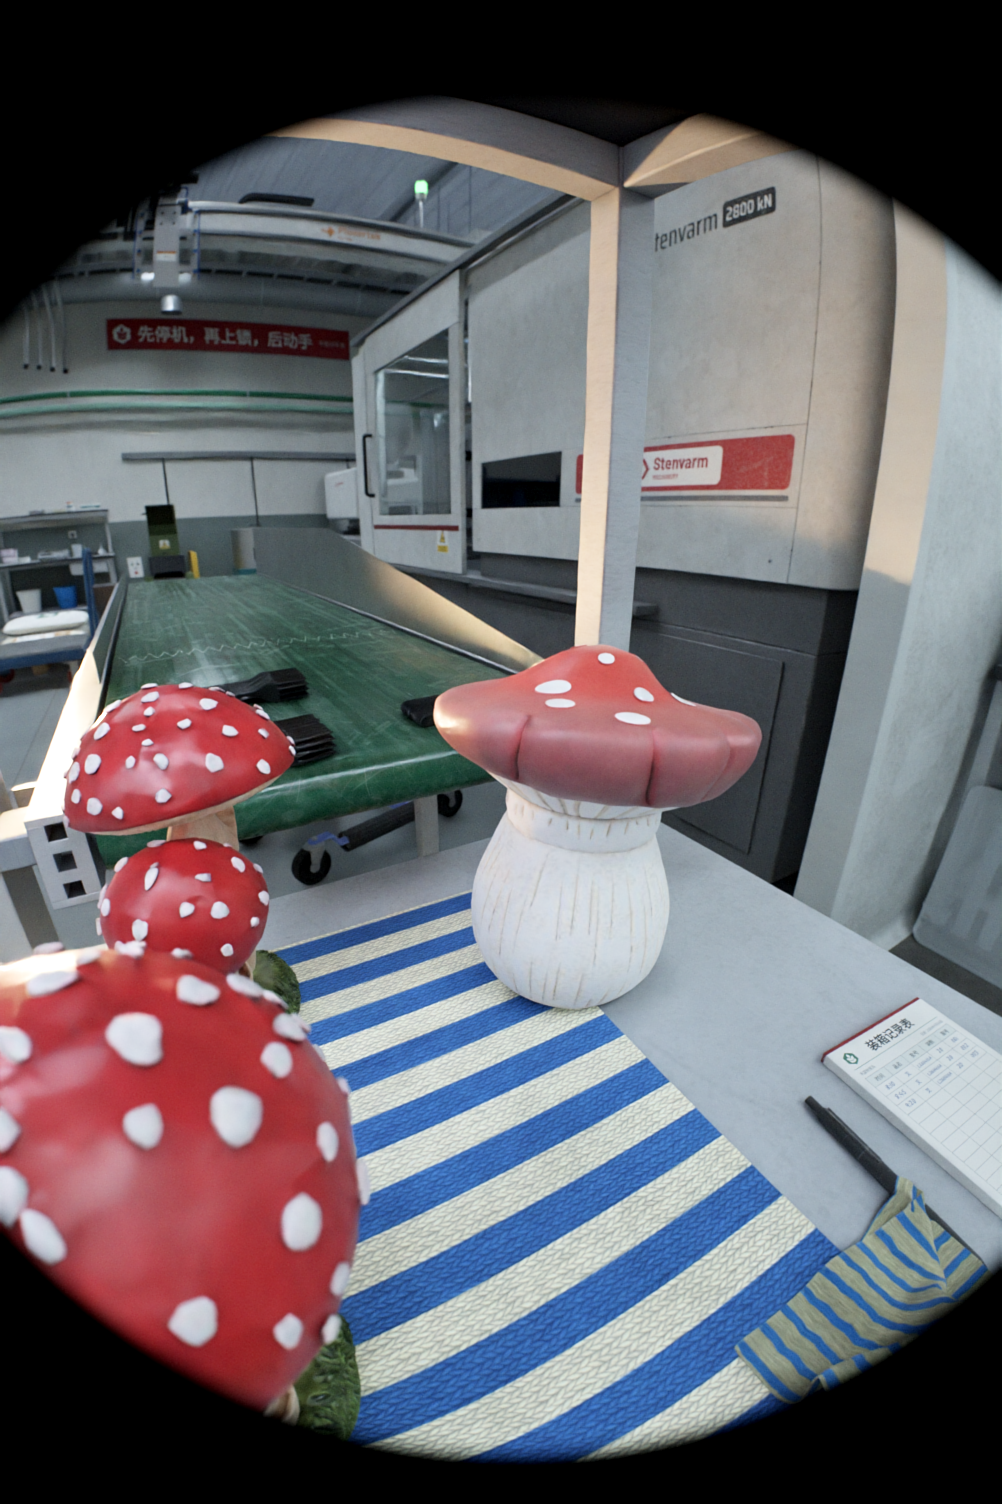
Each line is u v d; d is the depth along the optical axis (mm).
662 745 291
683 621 1798
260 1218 100
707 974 445
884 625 1138
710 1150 308
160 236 2251
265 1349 90
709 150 345
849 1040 372
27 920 508
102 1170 87
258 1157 106
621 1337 223
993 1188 266
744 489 1475
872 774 1239
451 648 1008
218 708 311
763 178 1175
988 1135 297
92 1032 103
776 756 1612
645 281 460
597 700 318
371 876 563
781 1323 223
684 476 1628
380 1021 393
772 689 1574
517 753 305
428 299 2533
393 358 2955
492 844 408
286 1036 137
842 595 1424
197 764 286
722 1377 204
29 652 3849
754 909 521
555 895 363
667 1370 209
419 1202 281
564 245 1796
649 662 1949
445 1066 360
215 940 281
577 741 284
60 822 448
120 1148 90
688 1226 269
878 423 1210
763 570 1483
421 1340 222
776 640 1539
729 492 1516
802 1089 347
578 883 361
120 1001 113
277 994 381
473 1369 211
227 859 303
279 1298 96
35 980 108
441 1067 360
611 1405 197
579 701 316
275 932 483
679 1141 313
